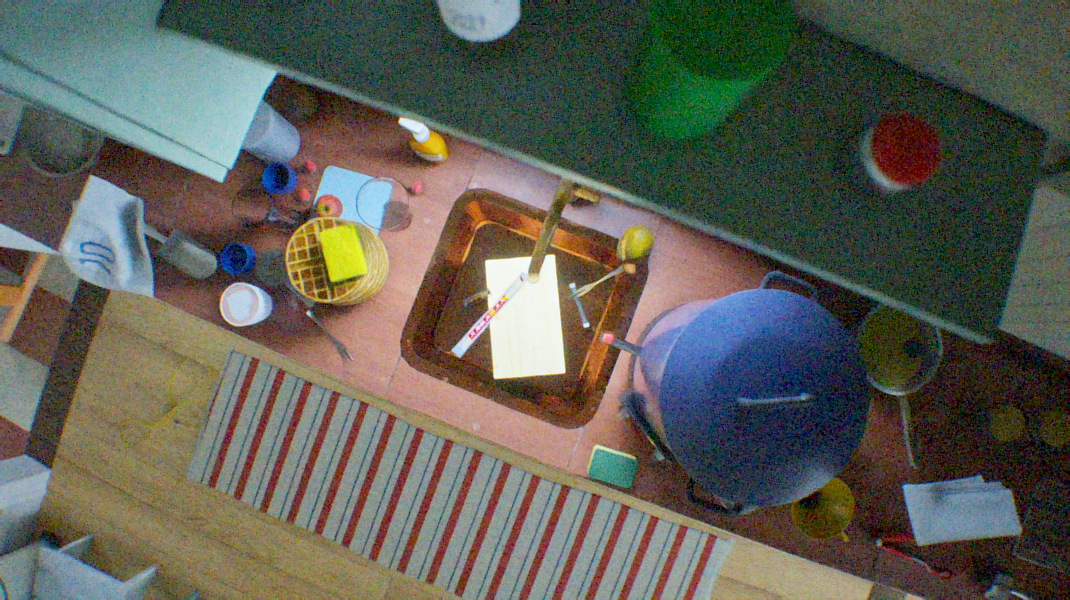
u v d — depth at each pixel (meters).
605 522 2.059
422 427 2.098
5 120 1.240
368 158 1.232
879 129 0.425
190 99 0.592
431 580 2.056
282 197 1.230
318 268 1.104
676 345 0.846
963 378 1.176
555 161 0.485
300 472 2.091
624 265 1.275
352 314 1.211
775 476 0.819
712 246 1.205
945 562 1.150
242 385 2.116
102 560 2.086
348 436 2.096
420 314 1.207
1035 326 0.978
